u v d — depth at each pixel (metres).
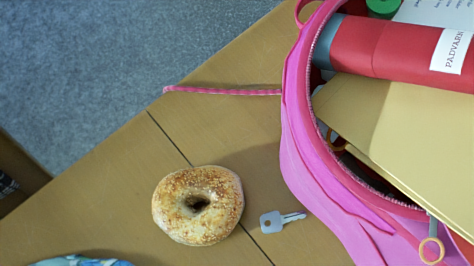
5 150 0.789
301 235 0.641
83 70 1.525
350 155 0.633
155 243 0.641
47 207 0.656
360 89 0.630
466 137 0.560
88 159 0.674
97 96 1.500
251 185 0.661
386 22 0.614
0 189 0.822
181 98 0.699
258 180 0.663
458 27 0.636
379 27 0.611
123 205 0.655
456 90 0.576
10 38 1.560
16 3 1.597
